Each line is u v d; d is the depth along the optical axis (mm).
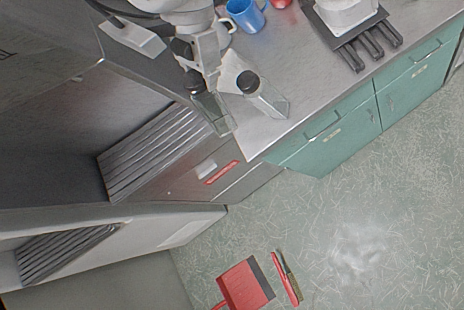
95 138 630
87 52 360
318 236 1277
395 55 706
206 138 698
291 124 642
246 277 1194
